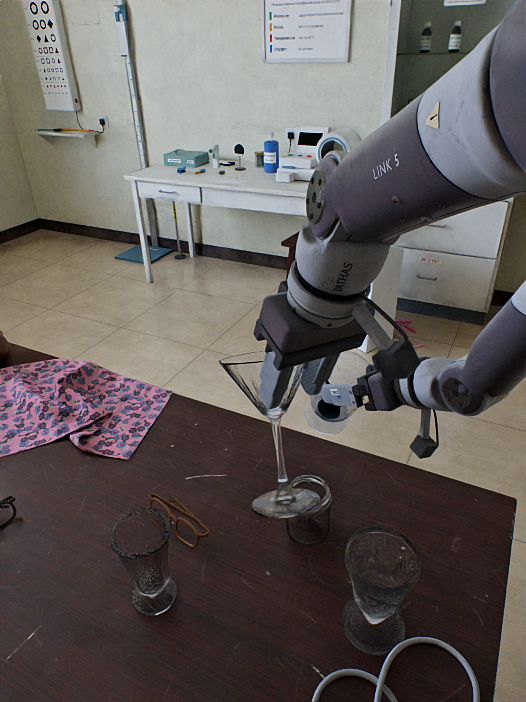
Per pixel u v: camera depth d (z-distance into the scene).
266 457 0.988
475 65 0.196
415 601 0.728
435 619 0.704
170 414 1.112
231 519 0.862
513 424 2.170
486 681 0.635
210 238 3.889
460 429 2.153
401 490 0.906
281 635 0.692
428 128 0.229
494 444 2.068
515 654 1.368
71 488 0.934
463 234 2.673
